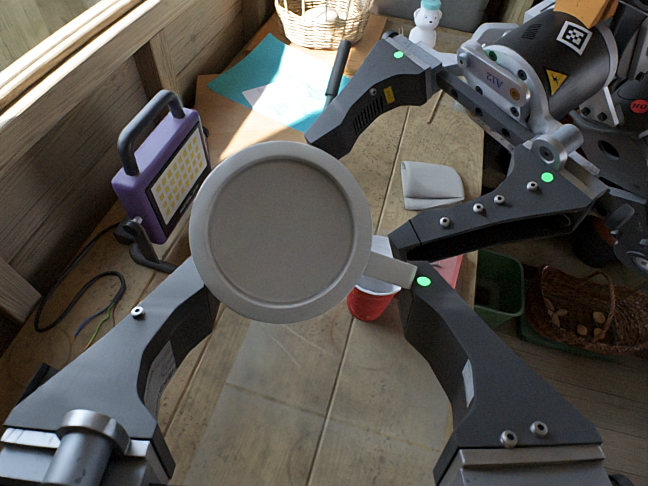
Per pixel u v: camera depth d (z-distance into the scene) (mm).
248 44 922
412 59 223
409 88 227
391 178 683
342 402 458
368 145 727
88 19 508
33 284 543
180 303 135
